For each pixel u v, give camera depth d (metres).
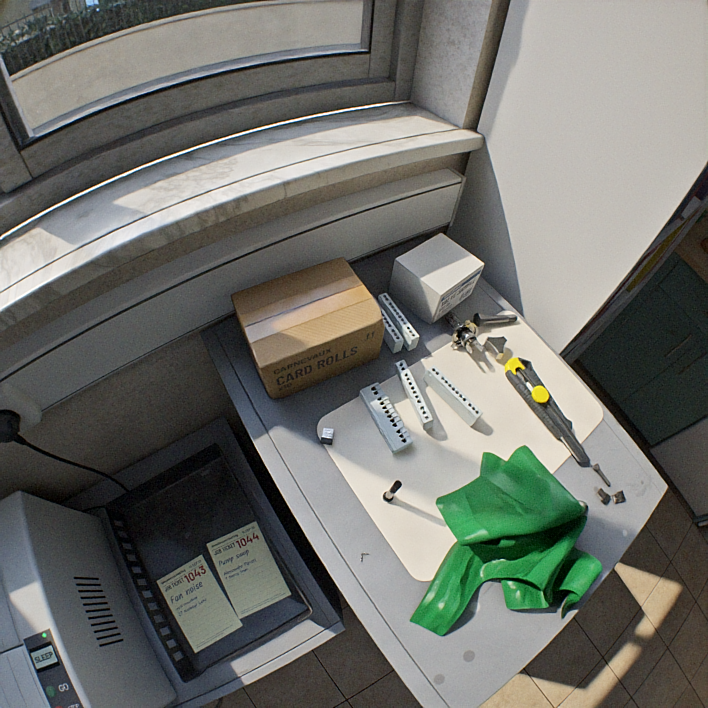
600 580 0.340
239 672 0.470
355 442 0.427
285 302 0.421
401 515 0.384
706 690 0.794
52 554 0.378
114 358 0.405
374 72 0.481
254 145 0.421
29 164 0.303
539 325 0.579
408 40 0.440
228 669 0.471
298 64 0.413
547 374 0.492
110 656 0.354
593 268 0.438
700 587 1.096
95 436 0.541
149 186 0.368
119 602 0.469
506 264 0.583
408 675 0.293
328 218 0.452
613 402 1.612
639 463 0.422
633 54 0.239
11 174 0.294
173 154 0.409
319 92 0.452
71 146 0.325
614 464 0.421
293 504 0.386
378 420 0.430
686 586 1.111
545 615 0.323
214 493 0.632
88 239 0.316
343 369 0.468
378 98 0.509
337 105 0.484
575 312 0.500
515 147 0.449
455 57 0.419
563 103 0.349
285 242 0.438
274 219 0.445
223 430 0.704
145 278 0.383
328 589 0.747
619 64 0.260
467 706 0.272
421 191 0.508
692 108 0.220
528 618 0.322
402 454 0.422
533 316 0.583
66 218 0.338
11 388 0.317
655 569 1.175
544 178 0.437
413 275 0.489
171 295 0.393
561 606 0.327
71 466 0.554
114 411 0.529
